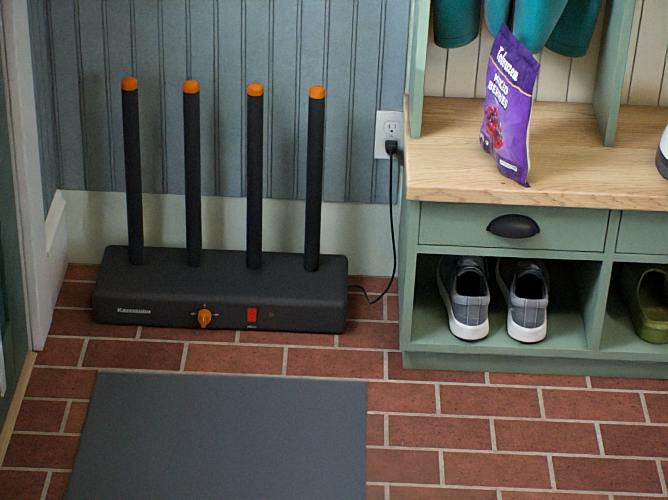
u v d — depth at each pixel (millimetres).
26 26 2803
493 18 2905
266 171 3235
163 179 3253
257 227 3171
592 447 2905
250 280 3192
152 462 2809
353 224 3309
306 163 3223
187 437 2874
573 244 2900
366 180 3243
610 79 2918
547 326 3101
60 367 3053
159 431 2886
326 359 3110
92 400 2957
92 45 3081
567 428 2951
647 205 2821
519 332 3035
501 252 2913
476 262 3193
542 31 2863
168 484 2760
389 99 3137
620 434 2942
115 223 3318
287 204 3284
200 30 3060
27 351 3065
